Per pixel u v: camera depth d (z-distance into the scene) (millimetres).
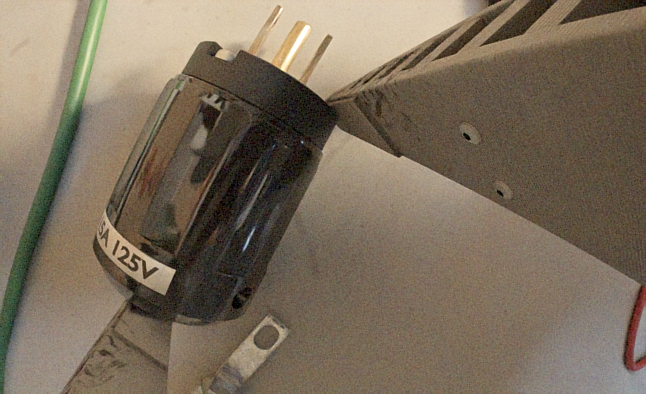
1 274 88
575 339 103
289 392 96
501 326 100
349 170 96
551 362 102
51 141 89
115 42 90
